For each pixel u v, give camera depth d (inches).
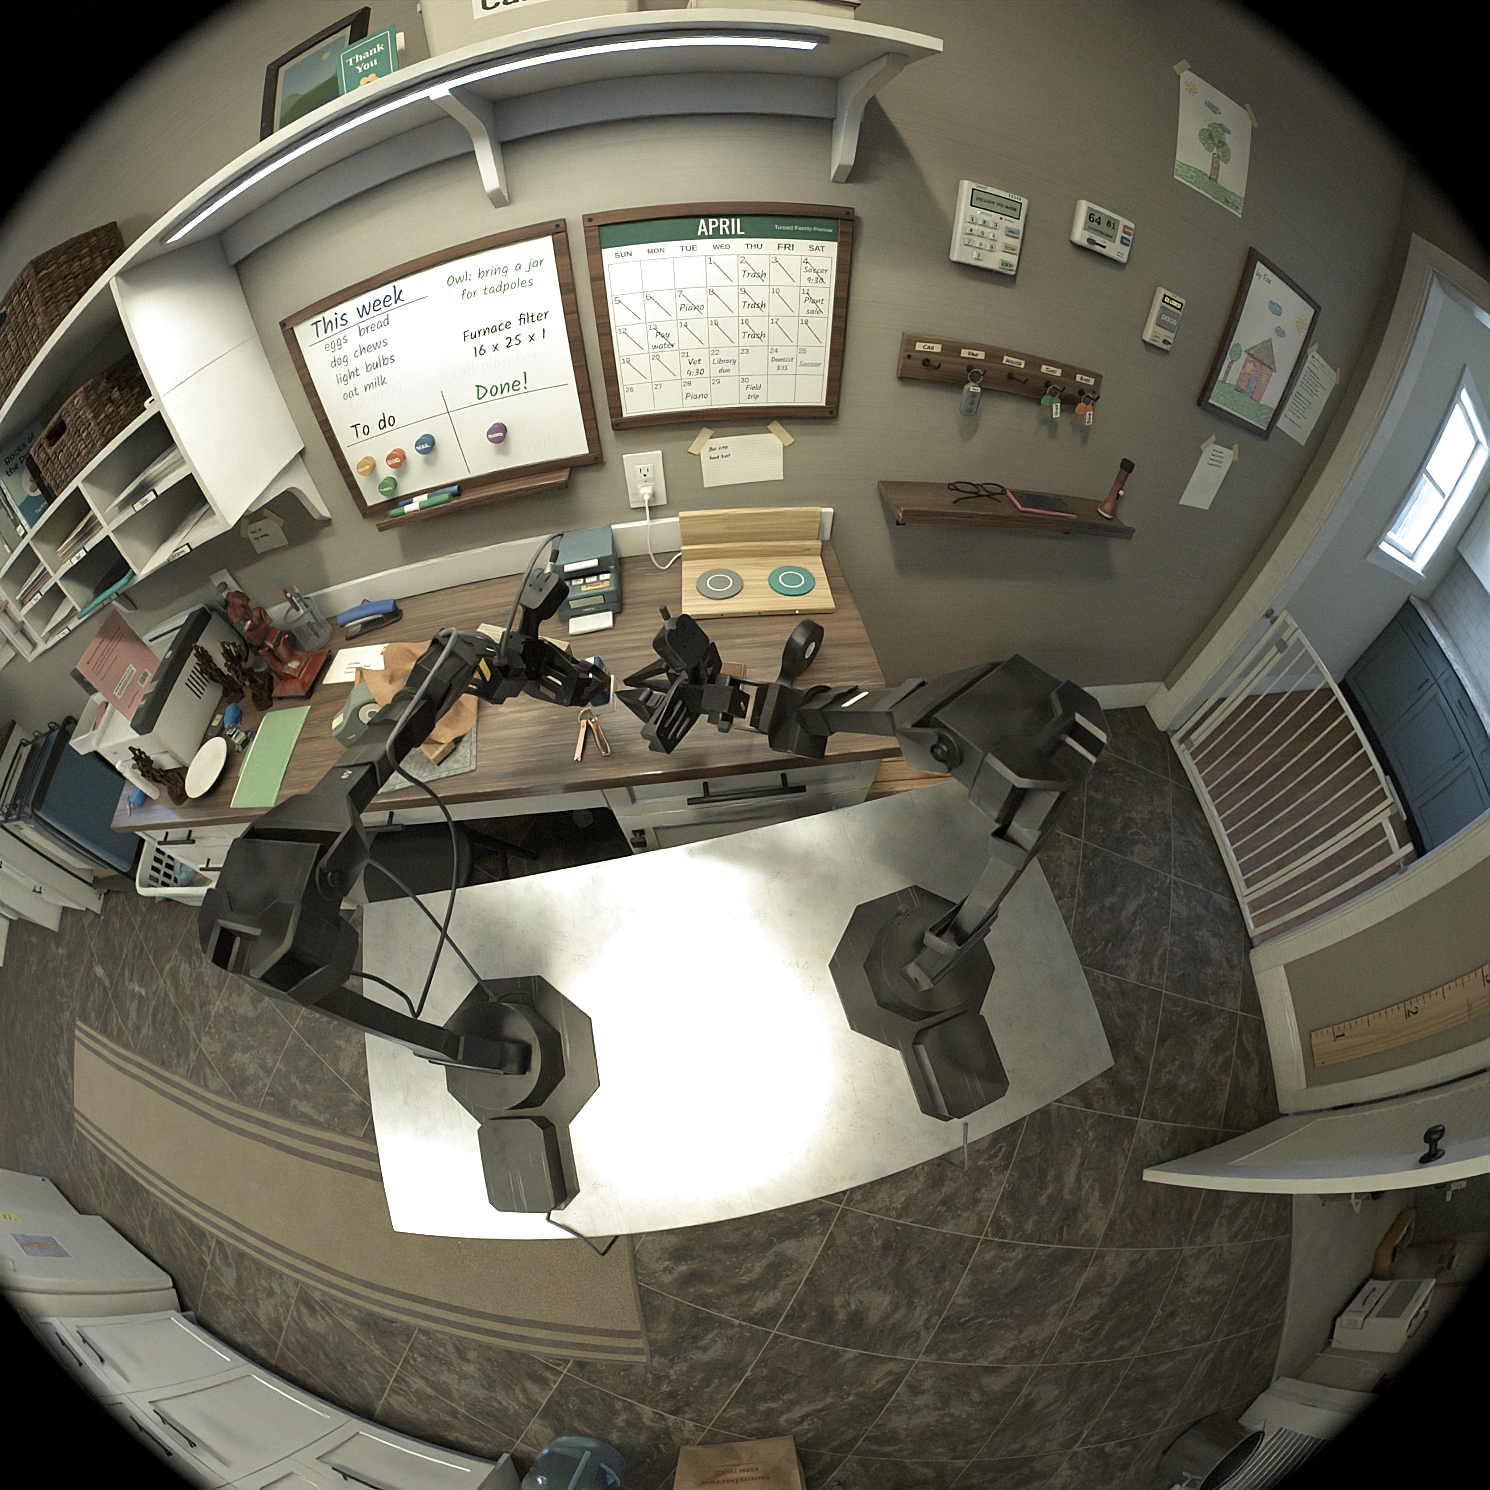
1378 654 57.82
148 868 44.18
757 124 13.97
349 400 23.38
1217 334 20.86
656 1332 29.87
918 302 24.09
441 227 16.19
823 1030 22.21
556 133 12.98
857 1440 20.14
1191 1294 22.35
